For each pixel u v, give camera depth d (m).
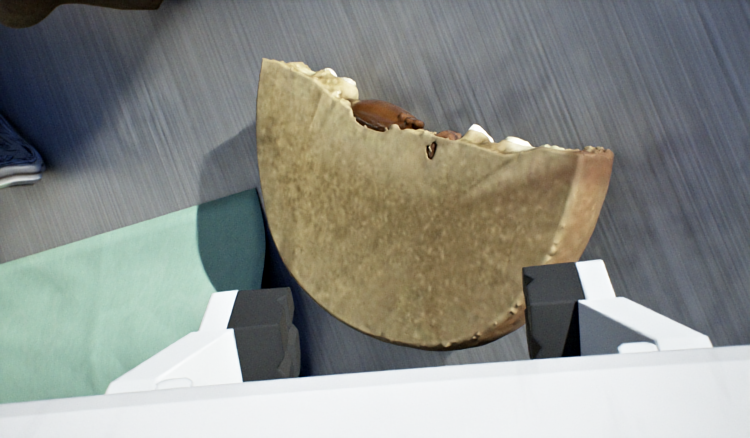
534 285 0.197
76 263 0.382
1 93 0.392
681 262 0.263
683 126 0.258
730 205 0.255
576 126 0.273
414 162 0.262
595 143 0.270
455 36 0.288
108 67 0.361
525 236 0.242
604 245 0.273
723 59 0.251
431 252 0.260
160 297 0.354
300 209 0.289
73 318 0.381
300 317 0.330
